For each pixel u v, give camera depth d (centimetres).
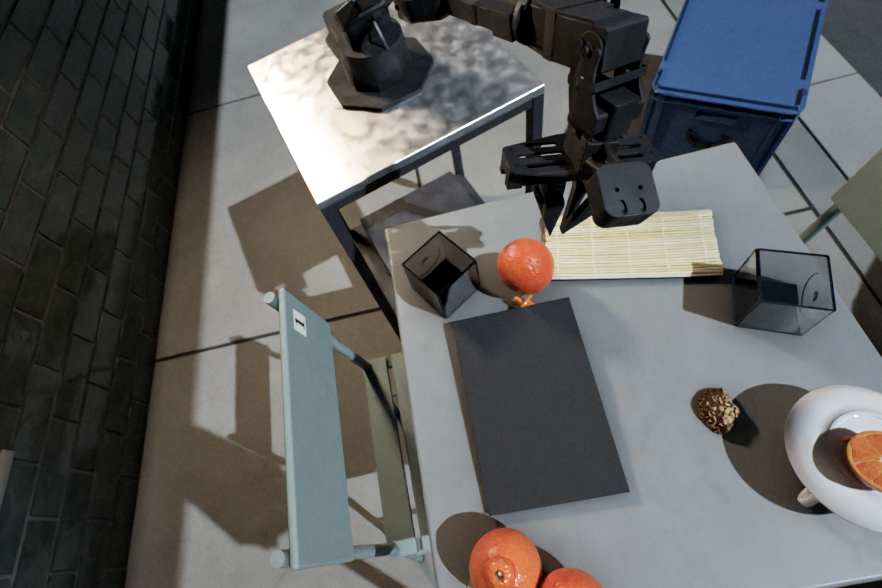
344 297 163.2
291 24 247.6
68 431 125.4
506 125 187.0
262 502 136.0
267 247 179.9
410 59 90.6
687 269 66.1
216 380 157.2
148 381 159.4
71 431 126.3
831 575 48.9
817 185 150.7
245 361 158.6
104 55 175.7
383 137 85.0
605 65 36.7
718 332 62.4
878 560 48.8
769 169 156.7
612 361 63.1
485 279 72.3
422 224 79.4
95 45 172.3
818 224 80.4
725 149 75.4
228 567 129.5
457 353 67.6
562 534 54.9
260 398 151.3
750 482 54.0
